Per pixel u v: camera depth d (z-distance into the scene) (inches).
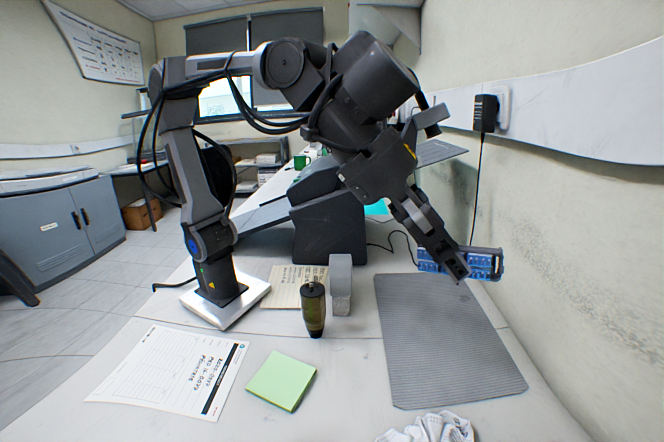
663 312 7.67
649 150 7.36
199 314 17.39
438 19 28.49
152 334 15.41
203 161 18.35
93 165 89.22
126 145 108.20
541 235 13.92
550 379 11.78
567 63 10.78
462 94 23.18
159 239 92.28
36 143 70.40
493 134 18.24
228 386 12.55
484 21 18.10
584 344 10.02
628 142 7.85
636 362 8.34
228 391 12.24
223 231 17.65
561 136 10.99
